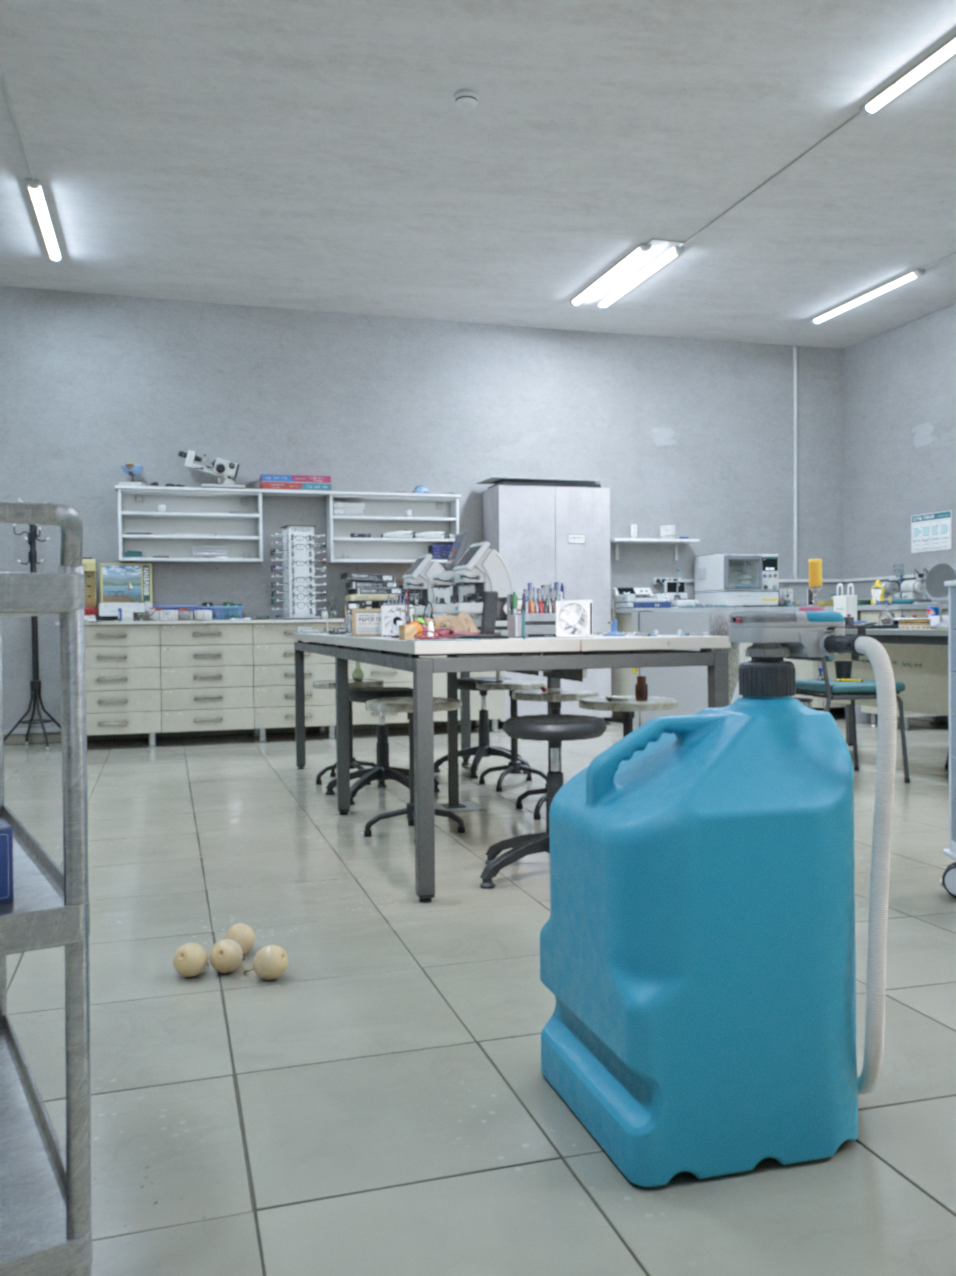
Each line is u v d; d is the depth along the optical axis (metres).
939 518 8.022
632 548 8.580
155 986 2.383
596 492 8.037
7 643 7.250
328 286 7.248
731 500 8.832
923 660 5.611
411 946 2.645
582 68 4.448
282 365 7.750
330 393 7.854
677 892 1.518
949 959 2.517
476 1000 2.266
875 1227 1.425
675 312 7.954
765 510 8.926
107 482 7.417
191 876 3.409
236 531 7.668
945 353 7.950
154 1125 1.729
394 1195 1.508
